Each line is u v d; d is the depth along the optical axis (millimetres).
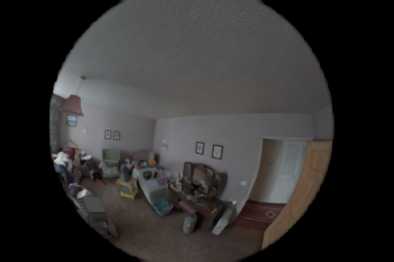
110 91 658
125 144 2274
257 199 1168
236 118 1186
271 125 780
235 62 304
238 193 883
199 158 1554
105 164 1394
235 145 1134
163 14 81
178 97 914
